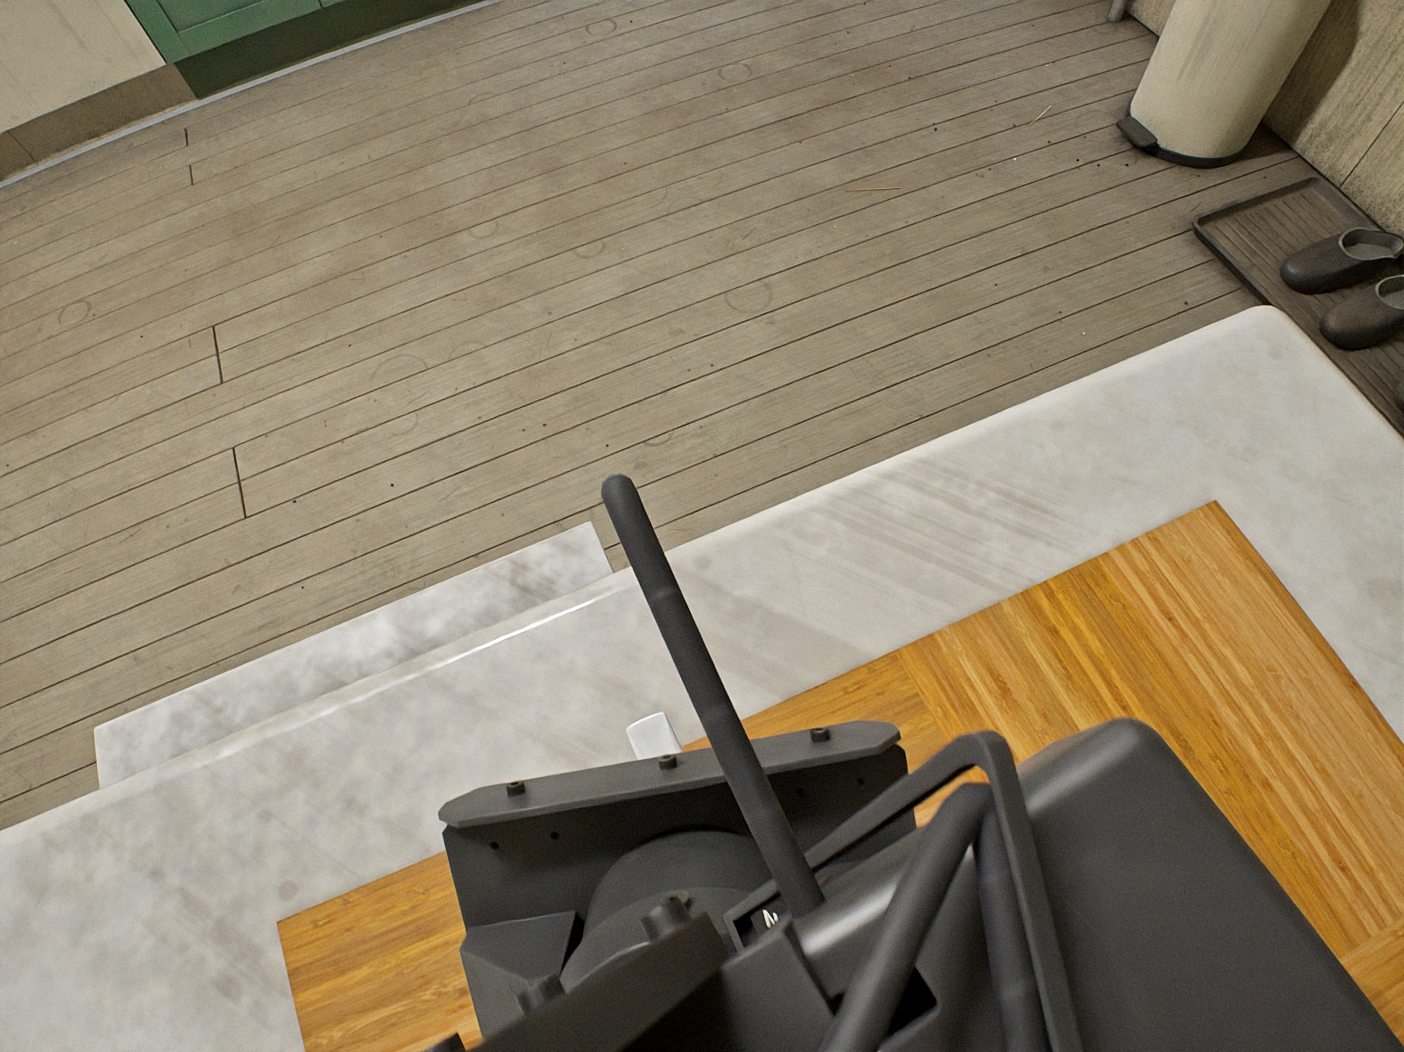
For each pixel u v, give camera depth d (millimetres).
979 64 1743
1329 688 274
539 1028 54
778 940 82
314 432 1405
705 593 309
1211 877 77
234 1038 250
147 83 1783
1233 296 1410
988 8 1840
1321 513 306
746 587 309
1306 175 1500
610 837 183
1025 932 72
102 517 1359
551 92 1788
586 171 1656
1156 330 1386
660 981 71
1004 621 294
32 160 1803
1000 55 1755
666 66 1803
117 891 273
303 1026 249
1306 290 1384
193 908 269
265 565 1294
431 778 284
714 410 1368
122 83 1757
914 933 70
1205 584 294
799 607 304
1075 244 1486
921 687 285
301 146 1771
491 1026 173
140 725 320
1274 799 259
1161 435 327
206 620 1260
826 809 184
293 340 1506
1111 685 281
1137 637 287
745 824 184
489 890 184
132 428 1442
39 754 1174
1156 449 324
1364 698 271
